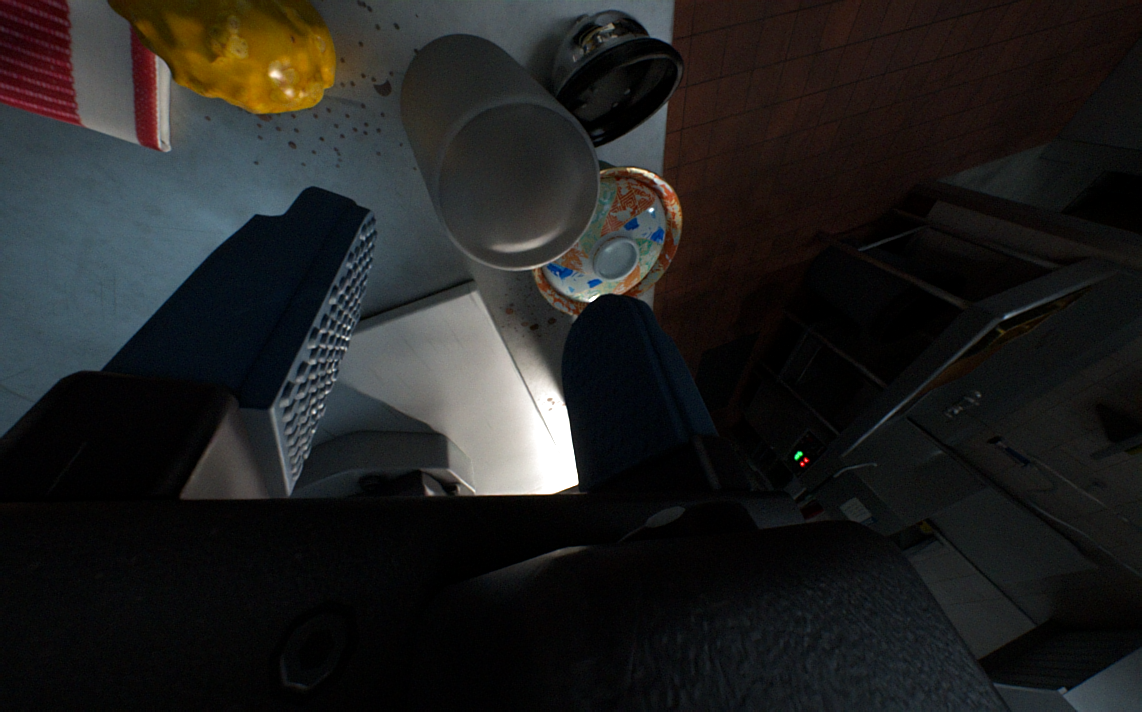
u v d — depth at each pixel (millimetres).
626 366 80
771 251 2049
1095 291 1531
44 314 209
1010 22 1512
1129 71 1894
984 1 1405
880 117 1634
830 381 2836
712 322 2361
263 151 190
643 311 86
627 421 76
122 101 153
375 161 211
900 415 2400
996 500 2125
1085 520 1840
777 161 1613
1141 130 1917
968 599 2588
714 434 67
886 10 1300
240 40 115
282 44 123
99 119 154
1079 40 1712
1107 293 1502
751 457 3705
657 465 68
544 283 224
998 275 1851
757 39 1220
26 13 131
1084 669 1657
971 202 1856
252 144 187
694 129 1373
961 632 2729
